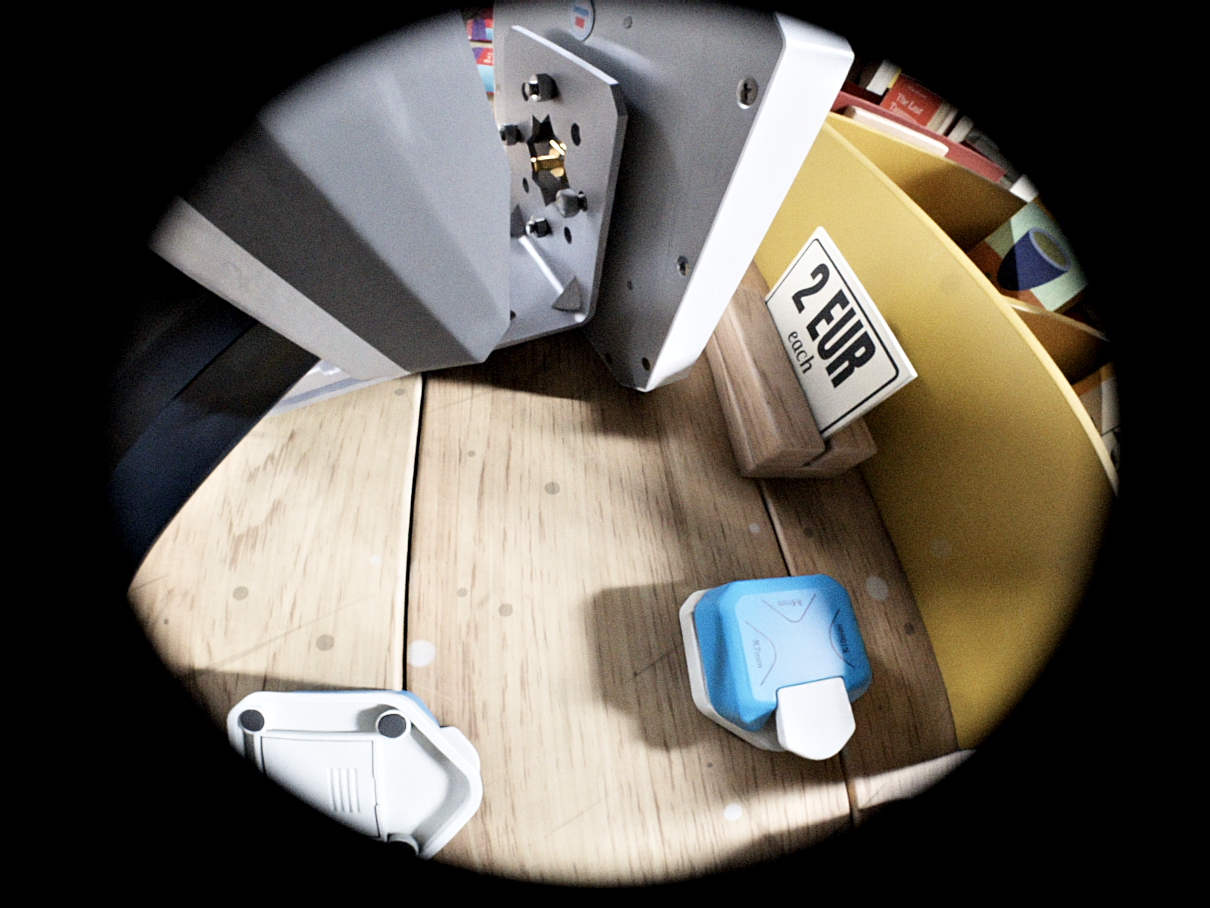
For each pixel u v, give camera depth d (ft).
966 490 0.581
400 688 0.457
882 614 0.632
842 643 0.479
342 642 0.462
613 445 0.691
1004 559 0.520
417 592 0.512
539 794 0.423
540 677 0.492
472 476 0.610
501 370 0.723
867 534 0.707
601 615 0.547
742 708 0.424
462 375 0.700
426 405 0.656
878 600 0.643
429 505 0.574
